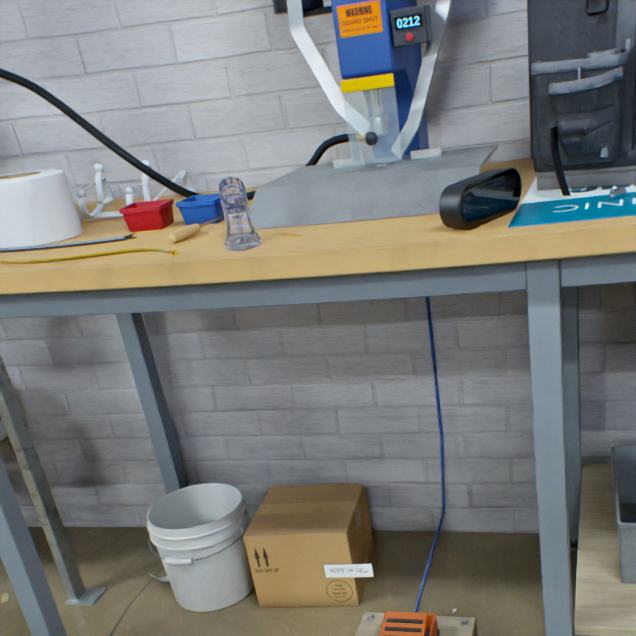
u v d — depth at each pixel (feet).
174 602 6.662
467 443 6.635
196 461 7.361
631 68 3.877
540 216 3.781
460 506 6.924
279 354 6.669
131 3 5.733
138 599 6.773
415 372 6.456
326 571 6.169
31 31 5.983
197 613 6.481
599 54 3.813
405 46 4.806
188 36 5.734
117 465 7.590
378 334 6.383
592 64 3.809
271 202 4.579
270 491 6.738
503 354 6.217
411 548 6.905
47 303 4.443
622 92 3.903
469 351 6.270
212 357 6.830
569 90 3.836
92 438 7.513
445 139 5.626
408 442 6.759
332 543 6.051
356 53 4.544
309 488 6.695
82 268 4.126
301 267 3.847
